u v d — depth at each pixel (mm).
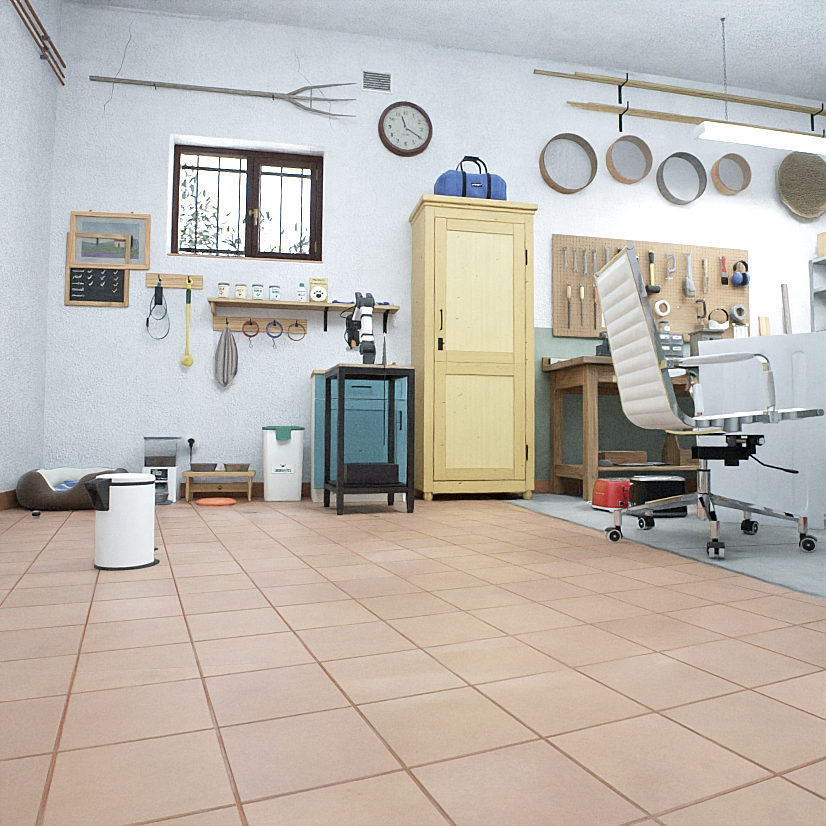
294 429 3888
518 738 851
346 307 4147
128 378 4006
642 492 3181
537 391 4555
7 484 3370
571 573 1888
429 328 3966
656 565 2003
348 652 1192
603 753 809
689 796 707
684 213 4851
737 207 4951
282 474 3877
